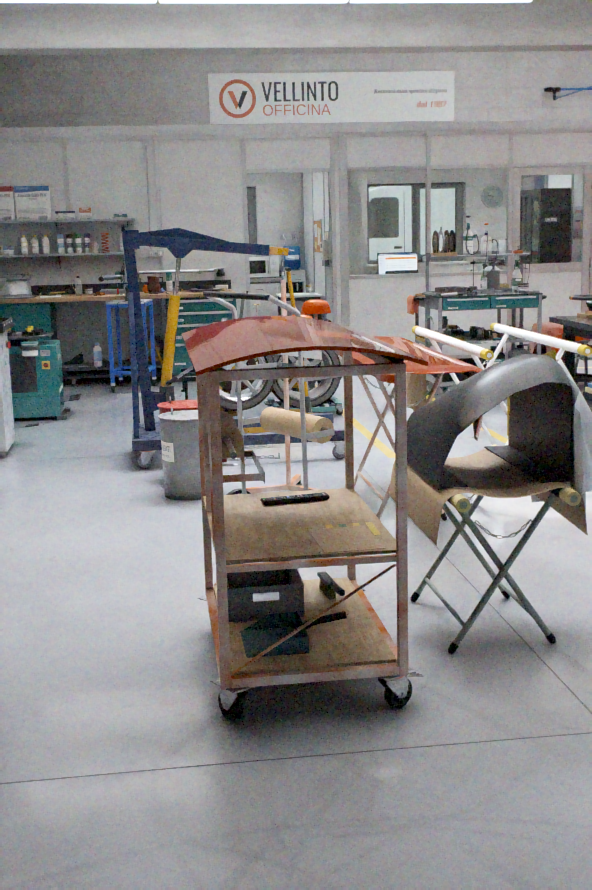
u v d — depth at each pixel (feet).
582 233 40.018
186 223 38.108
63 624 14.080
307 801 9.556
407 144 38.604
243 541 11.420
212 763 10.284
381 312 39.551
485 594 12.658
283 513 12.513
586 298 27.328
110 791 9.824
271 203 47.044
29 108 45.113
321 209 42.379
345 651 11.430
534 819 9.182
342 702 11.527
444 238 31.679
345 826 9.143
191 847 8.896
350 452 13.596
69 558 16.966
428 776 9.935
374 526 11.851
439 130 38.609
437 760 10.227
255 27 30.282
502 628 13.526
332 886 8.321
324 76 46.325
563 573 15.595
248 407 27.927
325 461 23.591
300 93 46.321
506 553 16.614
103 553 17.182
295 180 47.003
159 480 22.192
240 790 9.774
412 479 13.468
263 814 9.364
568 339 28.002
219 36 30.202
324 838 8.973
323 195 41.506
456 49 31.590
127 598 15.017
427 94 47.008
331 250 39.044
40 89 45.038
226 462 23.764
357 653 11.367
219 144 37.779
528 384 12.334
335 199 38.621
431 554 16.661
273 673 11.011
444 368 16.342
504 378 12.478
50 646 13.337
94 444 26.239
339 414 29.383
